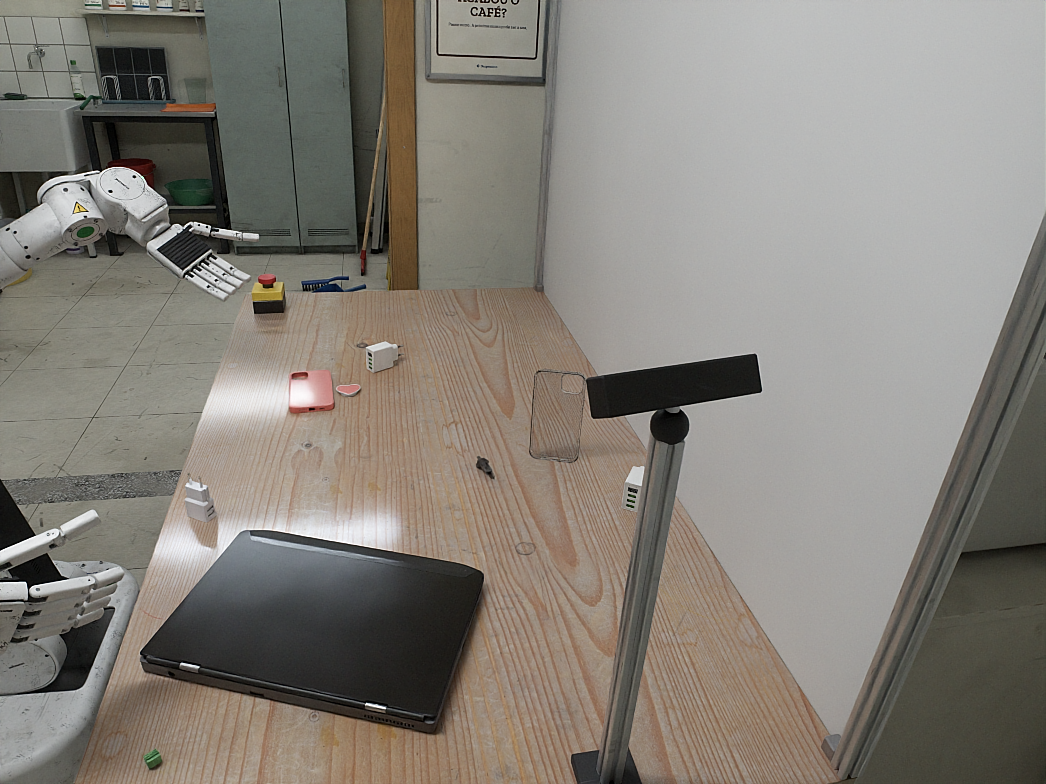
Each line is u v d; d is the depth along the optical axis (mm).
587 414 1355
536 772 713
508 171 2064
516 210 2122
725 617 912
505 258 2184
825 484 755
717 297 970
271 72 4076
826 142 723
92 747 709
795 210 783
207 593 871
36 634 671
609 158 1362
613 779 694
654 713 780
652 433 513
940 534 574
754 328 881
